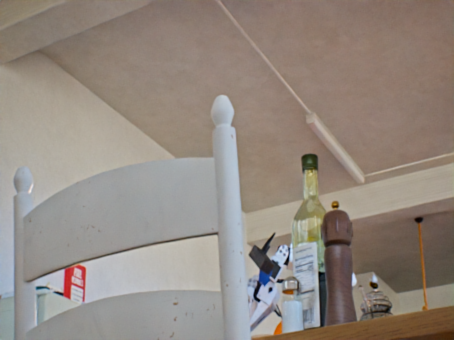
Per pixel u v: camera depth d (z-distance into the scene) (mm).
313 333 1127
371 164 6608
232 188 911
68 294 4862
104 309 961
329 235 1226
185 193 932
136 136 5928
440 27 4875
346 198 7029
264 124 5948
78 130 5272
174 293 919
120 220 965
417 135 6156
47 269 1028
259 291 1632
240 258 898
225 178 912
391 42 5010
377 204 6864
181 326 908
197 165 933
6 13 4335
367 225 7088
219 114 930
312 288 1304
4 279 4435
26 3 4269
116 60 5133
